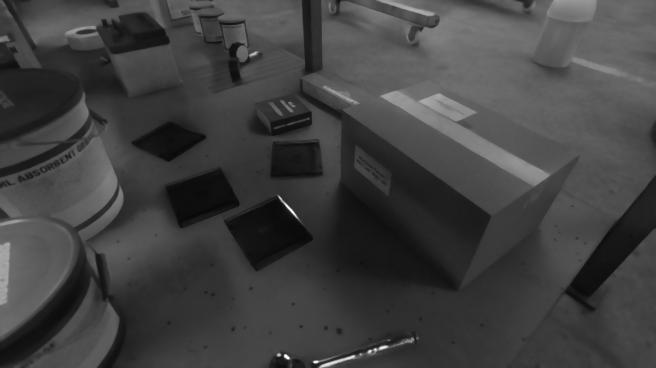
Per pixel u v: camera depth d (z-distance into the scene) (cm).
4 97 54.4
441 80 170.0
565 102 153.8
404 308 54.8
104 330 44.7
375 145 61.6
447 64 186.3
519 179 51.0
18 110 51.4
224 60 133.8
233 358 48.5
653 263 86.4
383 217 68.7
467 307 55.1
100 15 247.4
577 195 105.8
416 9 203.1
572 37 174.3
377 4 218.9
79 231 62.2
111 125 95.8
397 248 64.1
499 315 54.2
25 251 39.8
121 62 102.5
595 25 247.9
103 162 64.2
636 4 299.3
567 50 178.8
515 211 51.2
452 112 66.4
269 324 52.4
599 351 69.4
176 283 57.6
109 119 98.2
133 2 277.3
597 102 154.3
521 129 62.0
